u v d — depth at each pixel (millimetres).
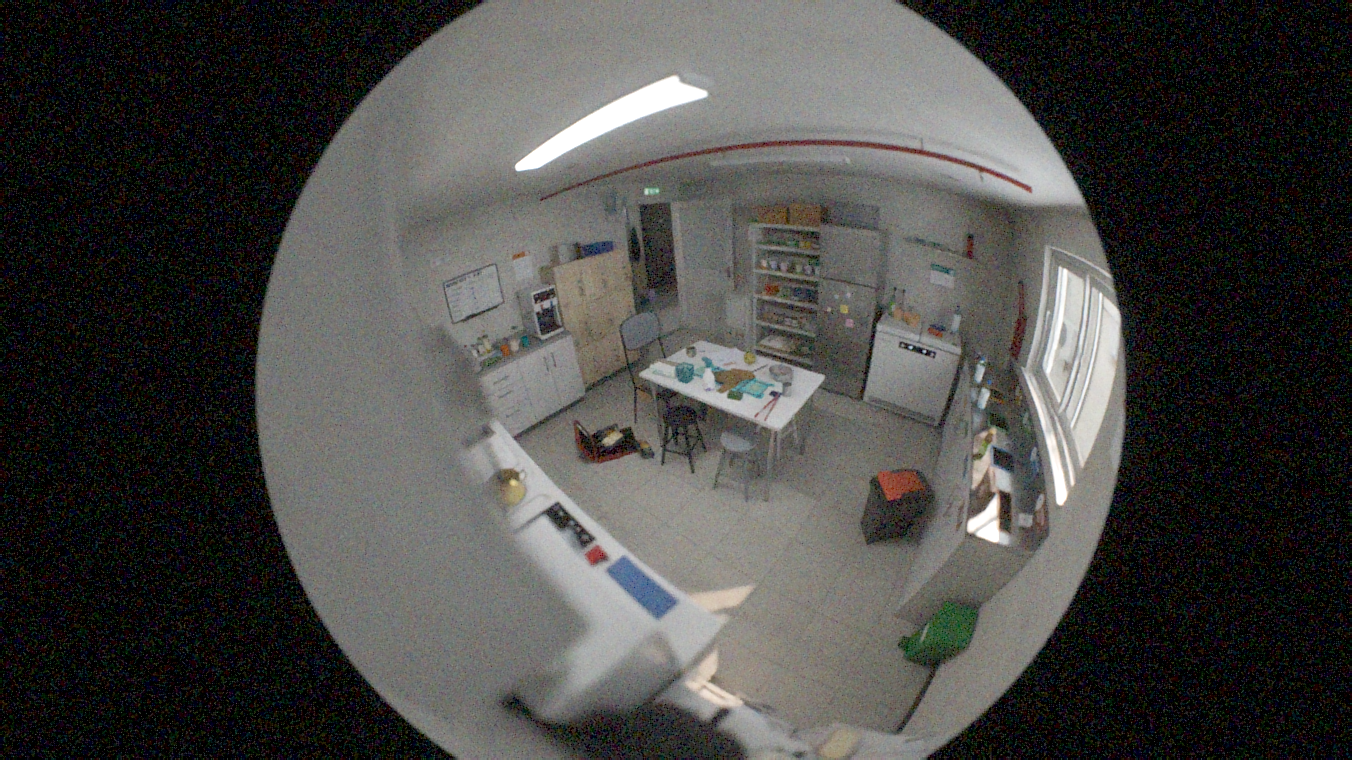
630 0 202
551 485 1413
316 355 79
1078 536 283
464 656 182
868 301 2686
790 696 1065
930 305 2845
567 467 2748
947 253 2308
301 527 57
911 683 878
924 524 1818
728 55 470
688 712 427
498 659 219
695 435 3038
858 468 2463
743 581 1766
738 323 4199
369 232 90
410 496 147
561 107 699
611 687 463
